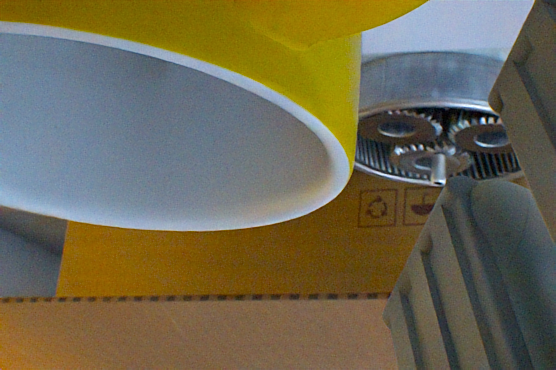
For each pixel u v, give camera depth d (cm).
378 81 35.1
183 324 33.7
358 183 44.9
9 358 40.3
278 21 12.9
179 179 20.1
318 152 17.2
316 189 17.2
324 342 32.5
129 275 48.8
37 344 38.3
